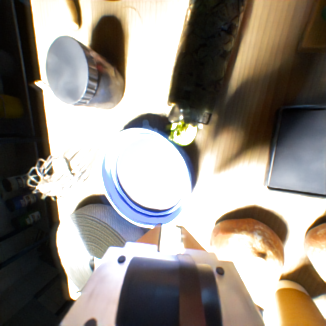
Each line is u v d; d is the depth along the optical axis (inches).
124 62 9.71
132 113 10.32
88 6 9.82
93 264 13.96
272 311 9.56
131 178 11.37
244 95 7.59
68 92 8.07
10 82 54.86
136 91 9.84
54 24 11.22
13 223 60.41
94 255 12.72
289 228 8.13
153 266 3.33
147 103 9.73
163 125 9.63
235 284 3.72
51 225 80.12
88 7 9.84
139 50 9.16
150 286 2.95
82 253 13.46
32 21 53.41
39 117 63.85
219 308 2.75
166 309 2.73
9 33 49.22
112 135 11.41
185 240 5.98
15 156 66.69
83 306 2.95
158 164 10.16
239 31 7.10
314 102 6.64
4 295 69.37
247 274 7.03
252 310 3.14
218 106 8.16
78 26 10.16
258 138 7.76
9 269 71.69
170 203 10.59
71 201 15.34
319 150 6.57
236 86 7.63
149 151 10.25
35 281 76.16
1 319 61.38
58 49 7.68
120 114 10.71
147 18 8.57
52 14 11.08
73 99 8.04
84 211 12.32
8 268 71.25
